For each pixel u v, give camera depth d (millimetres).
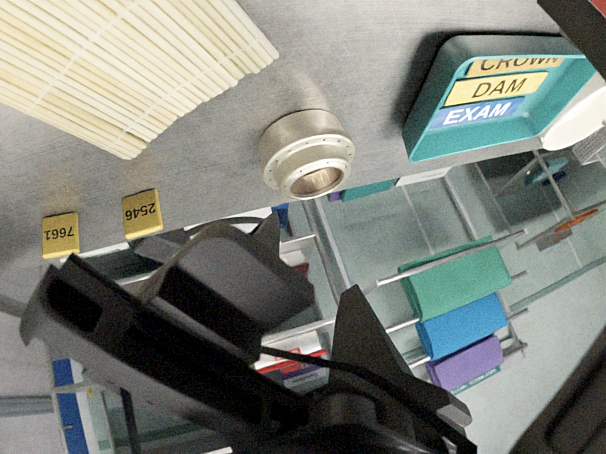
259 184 306
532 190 2427
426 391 122
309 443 70
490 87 259
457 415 119
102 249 1424
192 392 72
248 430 74
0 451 1596
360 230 2093
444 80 208
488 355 1716
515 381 1827
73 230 236
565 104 274
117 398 1407
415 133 264
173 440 1502
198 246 68
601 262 2193
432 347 1584
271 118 230
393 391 91
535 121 316
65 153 187
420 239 2122
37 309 52
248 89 199
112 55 137
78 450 3124
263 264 72
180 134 214
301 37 175
